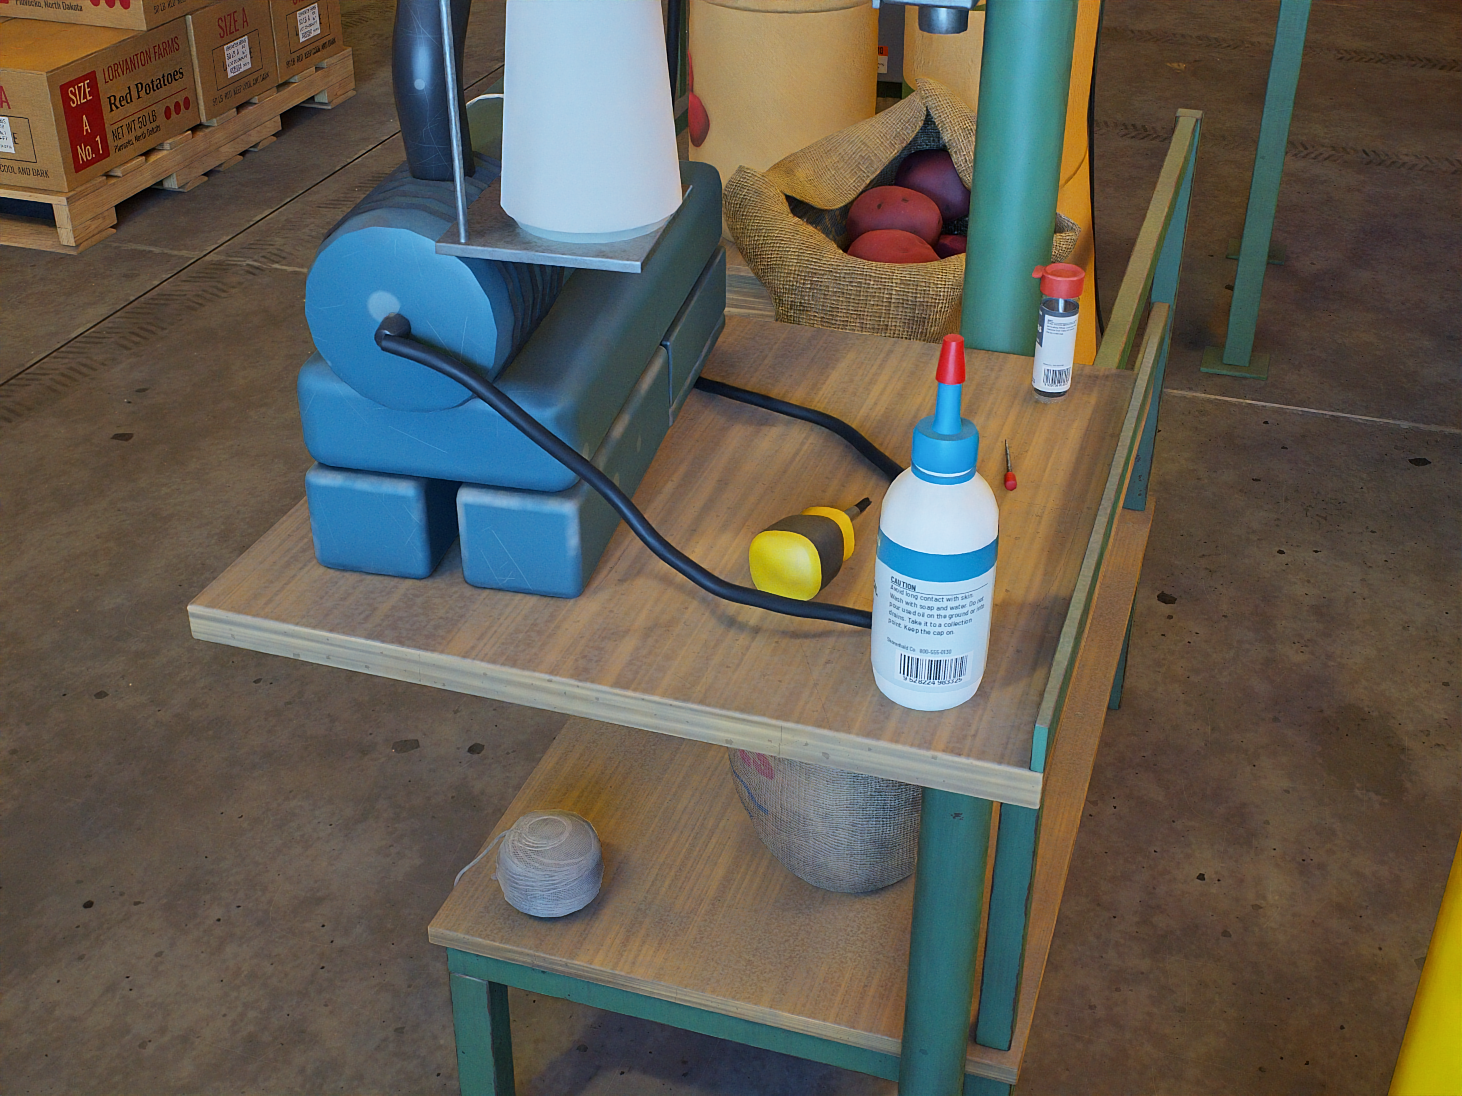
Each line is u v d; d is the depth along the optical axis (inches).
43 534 107.85
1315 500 113.03
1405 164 169.93
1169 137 176.35
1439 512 111.86
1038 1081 71.46
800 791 60.62
